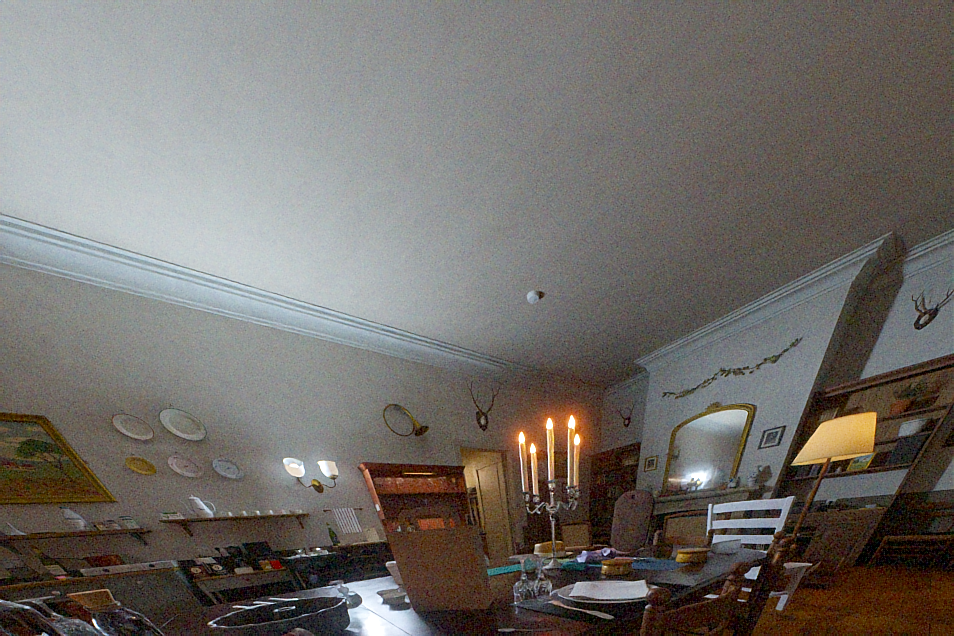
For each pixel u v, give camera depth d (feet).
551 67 4.069
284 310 7.651
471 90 4.215
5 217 5.196
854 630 5.832
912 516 9.747
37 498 6.726
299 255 6.399
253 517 8.673
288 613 2.049
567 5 3.589
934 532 9.455
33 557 7.036
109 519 7.480
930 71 4.451
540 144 4.890
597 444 16.506
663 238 6.788
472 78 4.103
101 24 3.429
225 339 7.439
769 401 10.247
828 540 10.756
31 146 4.370
